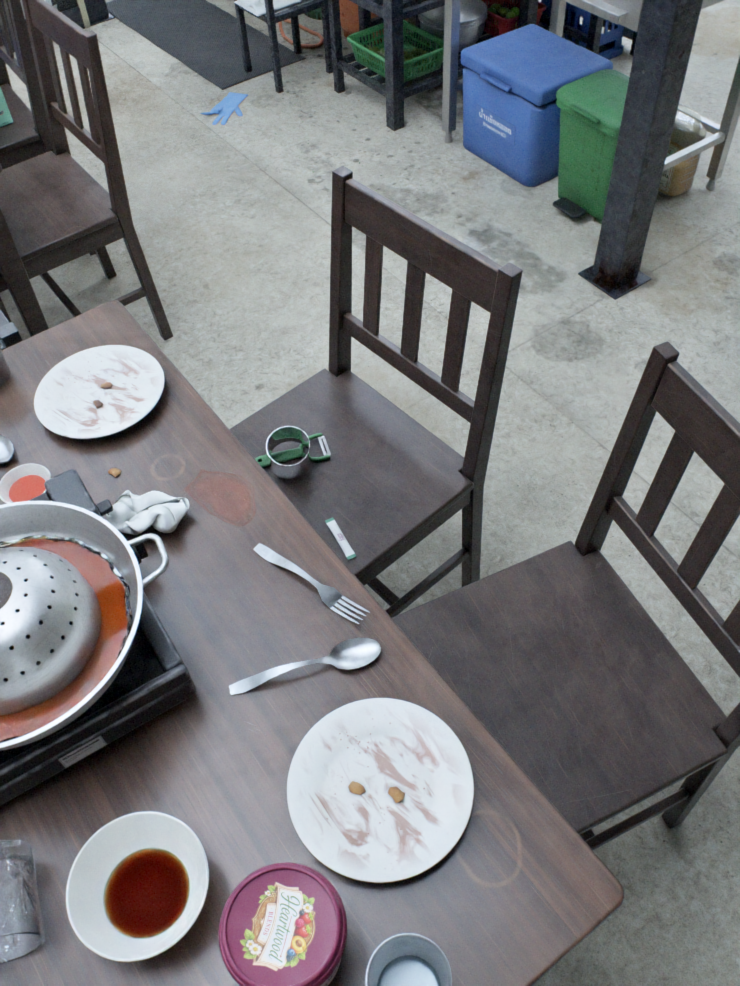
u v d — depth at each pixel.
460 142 3.143
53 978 0.816
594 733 1.260
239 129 3.266
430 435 1.640
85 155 3.198
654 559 1.298
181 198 2.984
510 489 2.121
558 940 0.822
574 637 1.361
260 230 2.843
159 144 3.223
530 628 1.374
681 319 2.489
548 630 1.370
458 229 2.803
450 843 0.865
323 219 2.868
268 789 0.927
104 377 1.334
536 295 2.579
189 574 1.105
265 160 3.117
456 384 1.494
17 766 0.876
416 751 0.942
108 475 1.215
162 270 2.729
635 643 1.349
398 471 1.588
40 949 0.833
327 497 1.556
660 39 2.005
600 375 2.357
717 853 1.567
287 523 1.150
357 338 1.653
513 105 2.774
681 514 2.054
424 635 1.374
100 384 1.325
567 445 2.203
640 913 1.509
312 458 1.604
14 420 1.291
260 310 2.585
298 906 0.749
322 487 1.571
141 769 0.946
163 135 3.264
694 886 1.533
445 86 2.979
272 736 0.965
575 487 2.117
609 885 0.851
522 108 2.747
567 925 0.830
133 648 0.976
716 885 1.532
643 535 1.307
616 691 1.300
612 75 2.630
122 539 0.953
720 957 1.457
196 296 2.639
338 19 3.193
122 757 0.955
